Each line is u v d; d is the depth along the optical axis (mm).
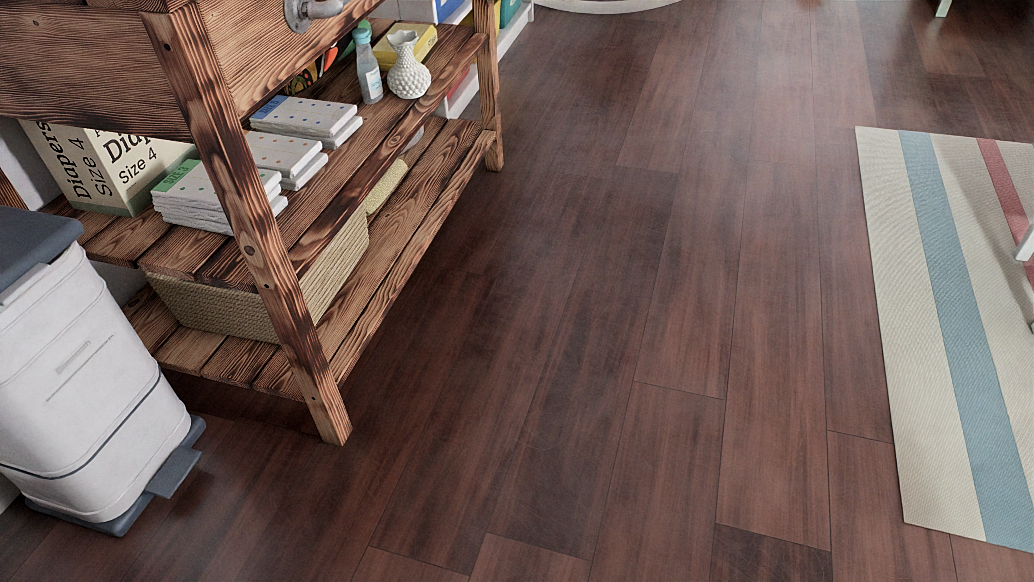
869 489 1171
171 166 1217
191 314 1291
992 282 1533
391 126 1346
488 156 1934
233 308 1234
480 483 1212
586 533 1134
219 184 866
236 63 818
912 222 1705
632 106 2219
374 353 1456
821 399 1317
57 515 1173
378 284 1414
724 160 1958
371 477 1231
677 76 2366
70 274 965
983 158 1904
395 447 1276
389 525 1160
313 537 1149
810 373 1365
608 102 2247
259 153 1210
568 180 1915
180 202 1090
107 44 770
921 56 2400
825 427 1269
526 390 1364
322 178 1216
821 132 2049
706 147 2014
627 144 2045
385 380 1399
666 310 1515
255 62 851
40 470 1025
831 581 1058
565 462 1237
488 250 1699
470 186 1914
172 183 1110
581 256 1666
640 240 1703
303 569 1109
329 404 1199
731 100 2221
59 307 960
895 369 1360
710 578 1070
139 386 1134
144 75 785
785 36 2575
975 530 1106
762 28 2639
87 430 1046
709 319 1489
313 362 1119
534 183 1911
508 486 1205
